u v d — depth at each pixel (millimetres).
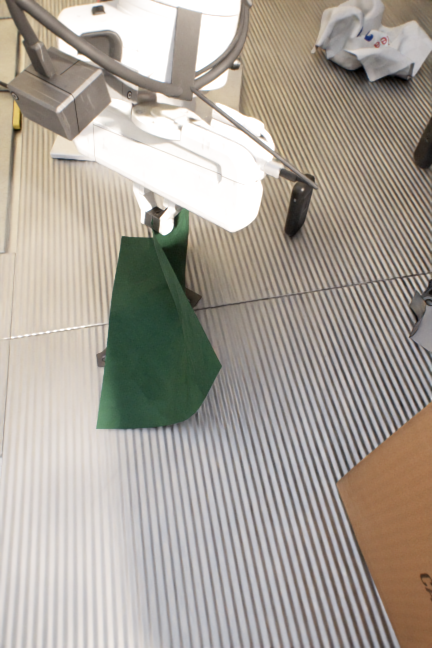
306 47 876
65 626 371
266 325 530
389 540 335
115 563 395
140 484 430
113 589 385
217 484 431
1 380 488
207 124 356
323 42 813
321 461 444
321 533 409
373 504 349
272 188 661
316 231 614
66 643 365
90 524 411
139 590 384
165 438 455
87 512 417
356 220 626
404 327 531
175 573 391
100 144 409
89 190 654
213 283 564
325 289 563
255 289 559
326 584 388
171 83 309
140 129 379
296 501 424
